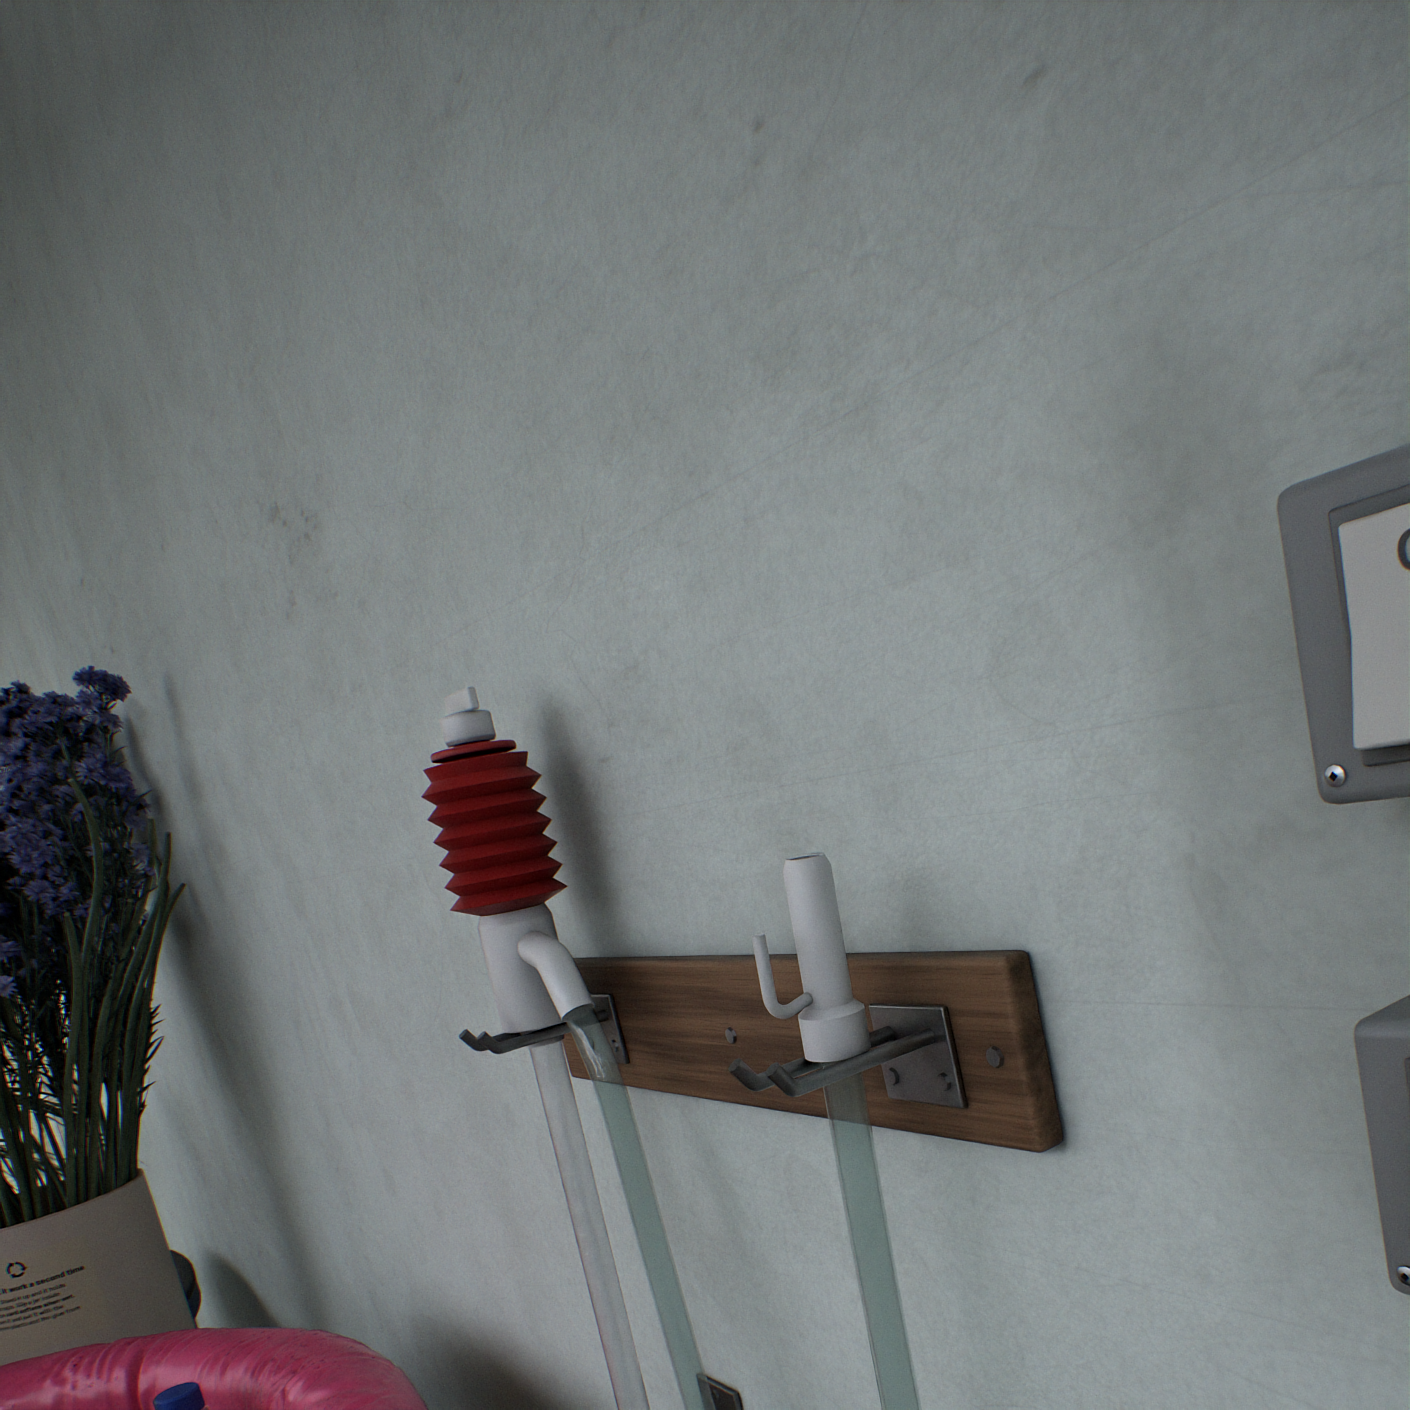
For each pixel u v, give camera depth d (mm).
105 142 986
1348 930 336
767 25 407
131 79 898
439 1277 1167
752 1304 677
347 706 916
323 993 1205
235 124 773
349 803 977
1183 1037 391
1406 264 279
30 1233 1433
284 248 768
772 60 410
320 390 787
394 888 950
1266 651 332
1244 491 324
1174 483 339
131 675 1487
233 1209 2059
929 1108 480
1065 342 353
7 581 2048
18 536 1838
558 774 679
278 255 779
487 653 706
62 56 1010
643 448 530
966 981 442
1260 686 336
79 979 1396
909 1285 552
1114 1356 459
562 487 590
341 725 939
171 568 1200
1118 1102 421
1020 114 344
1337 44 277
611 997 669
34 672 2101
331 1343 997
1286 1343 394
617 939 680
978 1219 500
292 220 747
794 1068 453
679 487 517
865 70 381
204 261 886
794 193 419
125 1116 1519
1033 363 364
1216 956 373
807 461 452
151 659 1379
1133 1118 418
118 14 880
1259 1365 405
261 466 915
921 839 462
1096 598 370
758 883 555
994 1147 479
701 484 505
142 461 1172
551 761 681
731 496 492
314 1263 1636
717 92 434
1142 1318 442
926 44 361
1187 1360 430
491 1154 949
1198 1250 412
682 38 440
